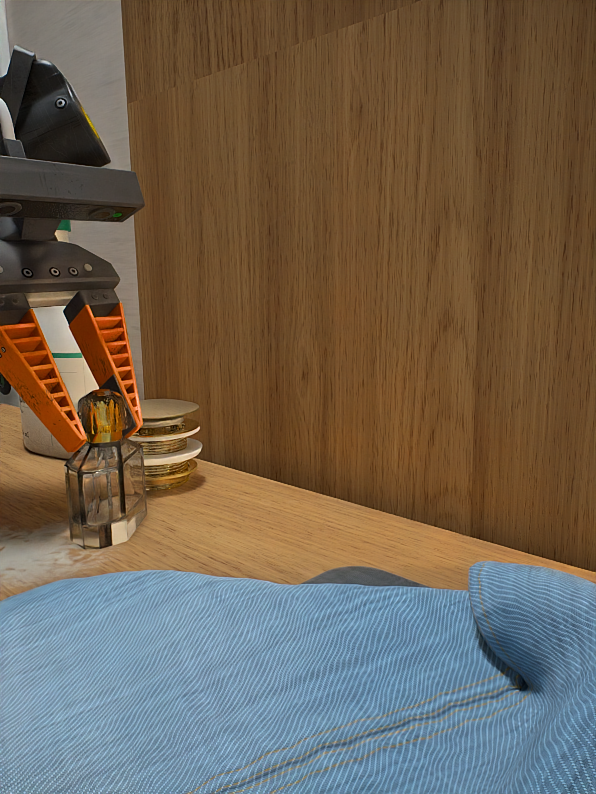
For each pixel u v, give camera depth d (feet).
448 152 1.345
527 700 0.795
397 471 1.549
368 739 0.735
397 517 1.477
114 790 0.681
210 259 1.914
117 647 0.920
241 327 1.861
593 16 1.123
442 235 1.381
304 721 0.765
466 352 1.380
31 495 1.674
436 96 1.346
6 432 2.375
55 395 1.327
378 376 1.549
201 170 1.886
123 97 2.473
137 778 0.697
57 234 1.956
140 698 0.823
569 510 1.274
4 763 0.723
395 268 1.474
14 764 0.721
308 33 1.551
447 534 1.376
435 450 1.468
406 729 0.754
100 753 0.736
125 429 1.456
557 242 1.218
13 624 0.977
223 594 0.993
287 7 1.584
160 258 2.083
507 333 1.311
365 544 1.332
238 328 1.871
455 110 1.322
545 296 1.248
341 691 0.817
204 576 1.043
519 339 1.295
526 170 1.239
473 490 1.415
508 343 1.313
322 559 1.266
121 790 0.681
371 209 1.497
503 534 1.380
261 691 0.823
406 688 0.824
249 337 1.844
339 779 0.674
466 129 1.311
